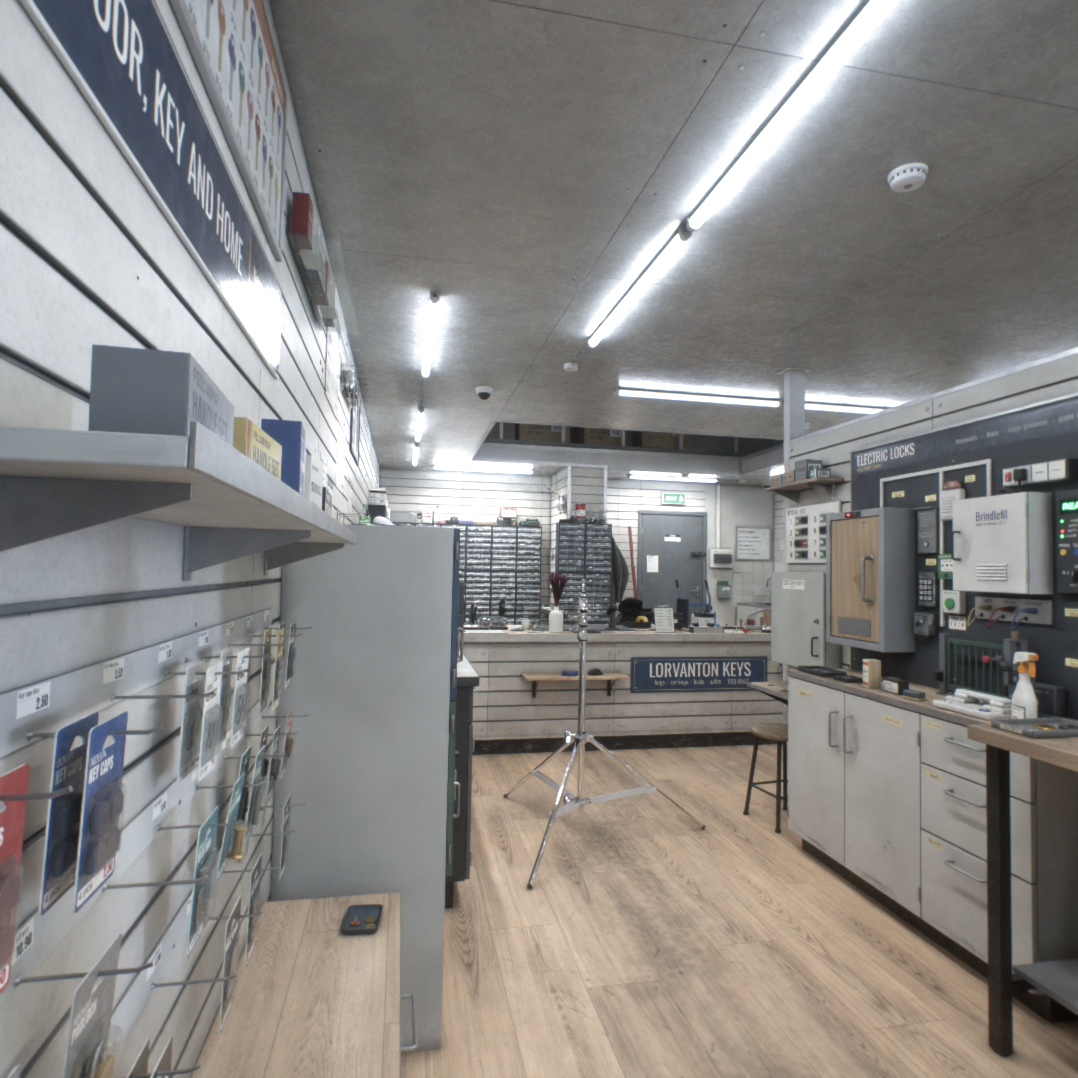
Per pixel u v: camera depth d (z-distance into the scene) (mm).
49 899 541
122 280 731
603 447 7796
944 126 1761
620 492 8685
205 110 1004
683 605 5496
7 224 538
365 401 4829
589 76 1606
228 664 1067
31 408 561
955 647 2523
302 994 1266
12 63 521
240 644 1213
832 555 3133
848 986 2077
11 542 417
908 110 1703
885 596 2787
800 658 3505
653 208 2186
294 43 1522
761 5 1396
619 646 4794
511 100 1694
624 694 4788
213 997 1189
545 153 1907
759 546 9035
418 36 1495
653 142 1849
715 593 8892
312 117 1773
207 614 1087
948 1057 1779
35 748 581
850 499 3240
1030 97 1648
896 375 3957
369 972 1338
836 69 1518
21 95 534
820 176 1992
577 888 2682
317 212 2222
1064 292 2766
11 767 546
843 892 2691
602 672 4762
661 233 2346
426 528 1819
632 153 1900
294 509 702
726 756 4649
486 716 4589
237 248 1178
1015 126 1755
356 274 2724
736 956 2228
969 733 1859
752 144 1821
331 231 2377
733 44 1501
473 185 2074
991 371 3845
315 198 2302
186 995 1031
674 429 5579
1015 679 2177
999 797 1811
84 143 638
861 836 2621
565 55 1542
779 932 2382
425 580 1813
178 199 874
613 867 2878
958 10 1399
